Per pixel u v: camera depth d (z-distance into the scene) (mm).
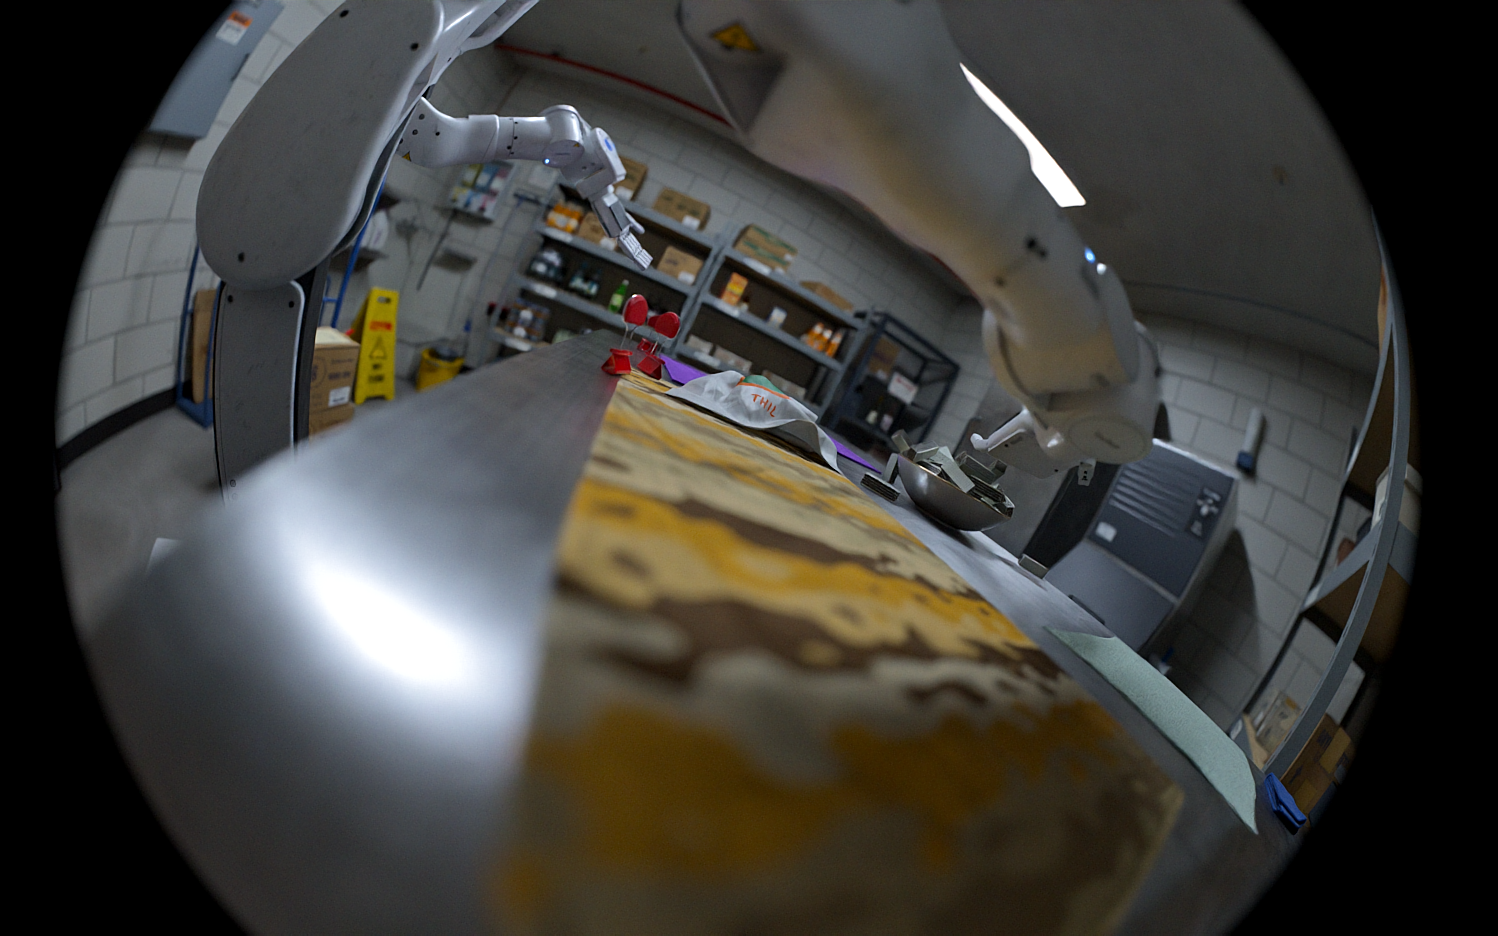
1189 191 736
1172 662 1101
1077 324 173
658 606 108
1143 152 785
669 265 2567
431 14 115
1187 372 1408
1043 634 247
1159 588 988
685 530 161
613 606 99
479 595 80
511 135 455
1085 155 1062
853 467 646
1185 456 1012
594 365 433
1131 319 185
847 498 378
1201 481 921
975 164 128
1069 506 1528
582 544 119
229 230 97
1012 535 1609
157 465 394
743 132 183
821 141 144
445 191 2285
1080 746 109
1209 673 879
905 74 99
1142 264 1395
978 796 75
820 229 3074
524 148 488
